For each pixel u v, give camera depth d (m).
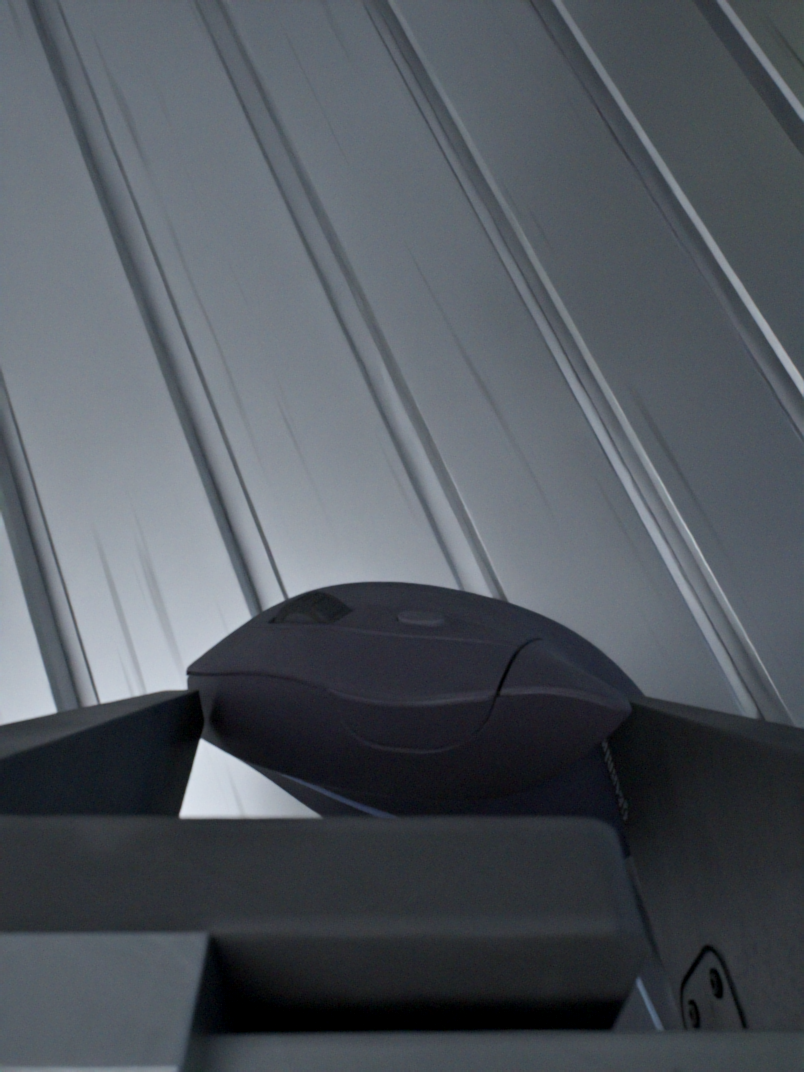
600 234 0.222
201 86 0.237
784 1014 0.079
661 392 0.207
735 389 0.207
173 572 0.191
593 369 0.210
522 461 0.200
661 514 0.203
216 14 0.261
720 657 0.198
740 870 0.089
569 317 0.213
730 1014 0.090
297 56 0.241
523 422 0.204
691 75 0.239
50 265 0.217
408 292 0.215
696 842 0.101
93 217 0.222
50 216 0.222
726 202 0.225
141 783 0.108
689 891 0.103
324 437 0.202
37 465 0.199
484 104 0.235
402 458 0.201
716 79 0.239
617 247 0.220
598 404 0.214
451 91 0.237
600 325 0.213
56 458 0.200
